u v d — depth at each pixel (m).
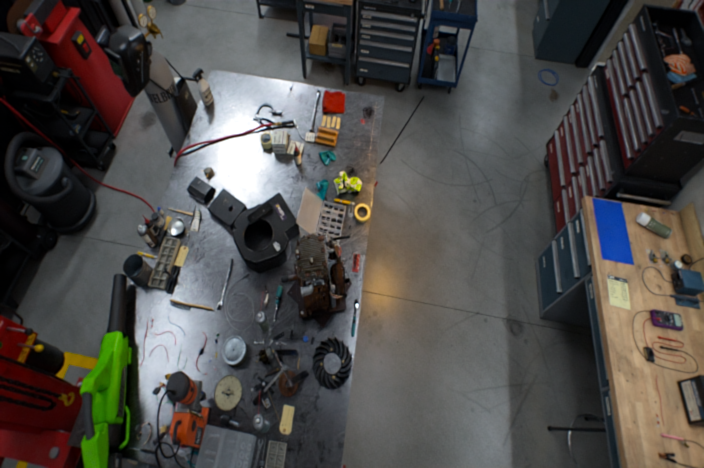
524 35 4.726
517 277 3.385
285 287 2.342
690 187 2.570
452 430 2.863
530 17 4.872
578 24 4.151
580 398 2.973
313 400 2.076
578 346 3.141
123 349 2.065
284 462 1.951
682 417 2.073
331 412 2.053
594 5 3.974
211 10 4.819
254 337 2.212
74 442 1.972
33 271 3.328
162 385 2.018
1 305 1.903
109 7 4.399
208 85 2.857
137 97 4.189
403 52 3.833
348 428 2.856
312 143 2.808
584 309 2.944
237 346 2.129
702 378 2.004
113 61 2.371
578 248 2.720
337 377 2.125
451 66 4.266
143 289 2.321
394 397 2.952
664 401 2.106
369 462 2.766
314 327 2.242
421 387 2.986
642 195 2.684
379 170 3.840
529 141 4.029
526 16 4.878
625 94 2.680
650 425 2.054
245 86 3.034
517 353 3.108
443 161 3.901
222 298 2.294
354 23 4.243
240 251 2.298
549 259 3.126
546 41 4.359
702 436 2.036
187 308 2.265
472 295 3.308
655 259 2.432
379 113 2.941
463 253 3.473
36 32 2.983
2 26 3.215
